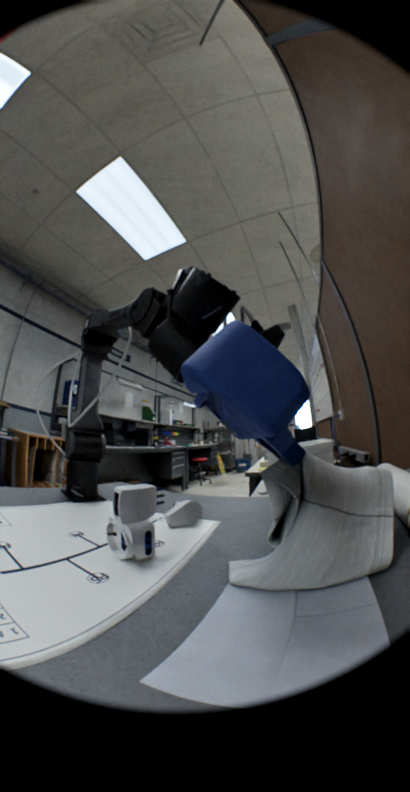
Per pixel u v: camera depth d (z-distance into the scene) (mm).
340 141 248
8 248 1932
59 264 2358
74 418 405
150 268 2561
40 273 2455
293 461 149
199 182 1500
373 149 162
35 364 2290
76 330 3002
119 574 118
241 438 225
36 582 71
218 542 194
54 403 2377
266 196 1562
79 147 1070
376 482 112
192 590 99
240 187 1513
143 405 4078
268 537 129
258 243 2129
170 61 428
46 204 1536
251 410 99
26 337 2230
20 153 929
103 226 1921
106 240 2103
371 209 312
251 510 302
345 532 88
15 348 2069
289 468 158
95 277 2658
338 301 874
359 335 692
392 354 430
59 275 2546
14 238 1821
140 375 4206
